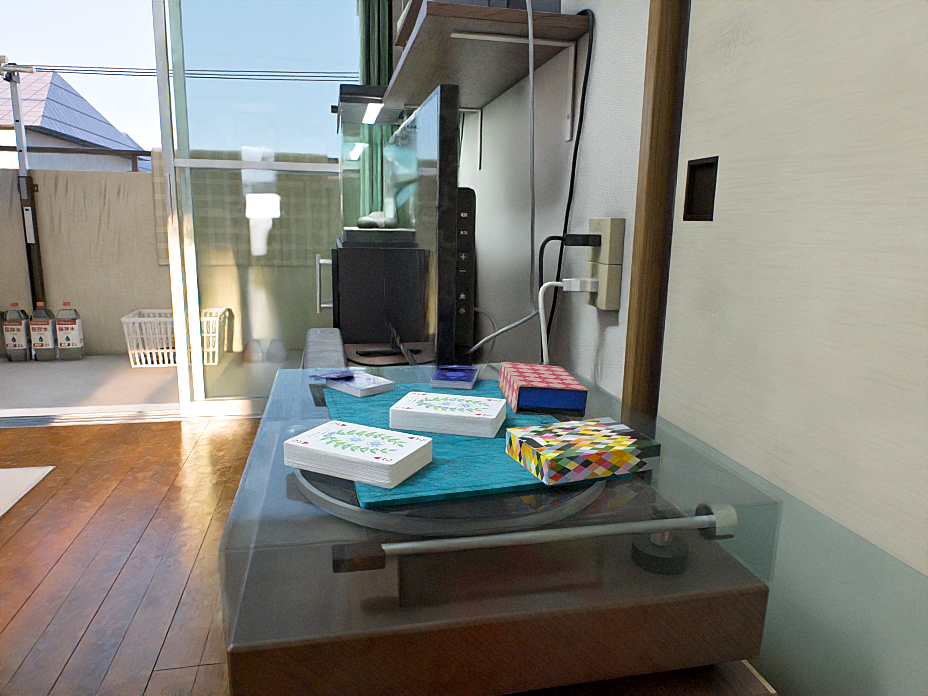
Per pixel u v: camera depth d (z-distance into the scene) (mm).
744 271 611
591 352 929
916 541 434
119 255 3524
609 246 814
